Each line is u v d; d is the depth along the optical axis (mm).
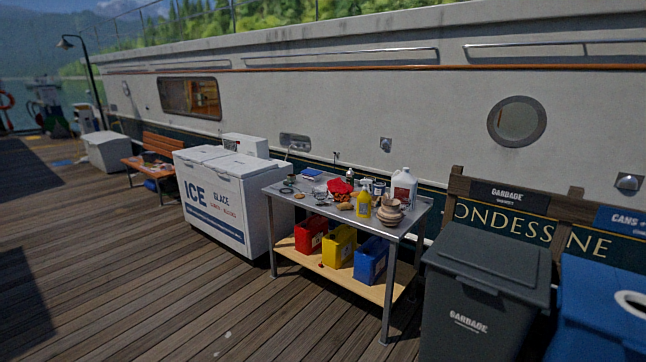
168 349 1909
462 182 1761
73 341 1954
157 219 3645
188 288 2465
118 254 2928
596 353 1120
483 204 2190
